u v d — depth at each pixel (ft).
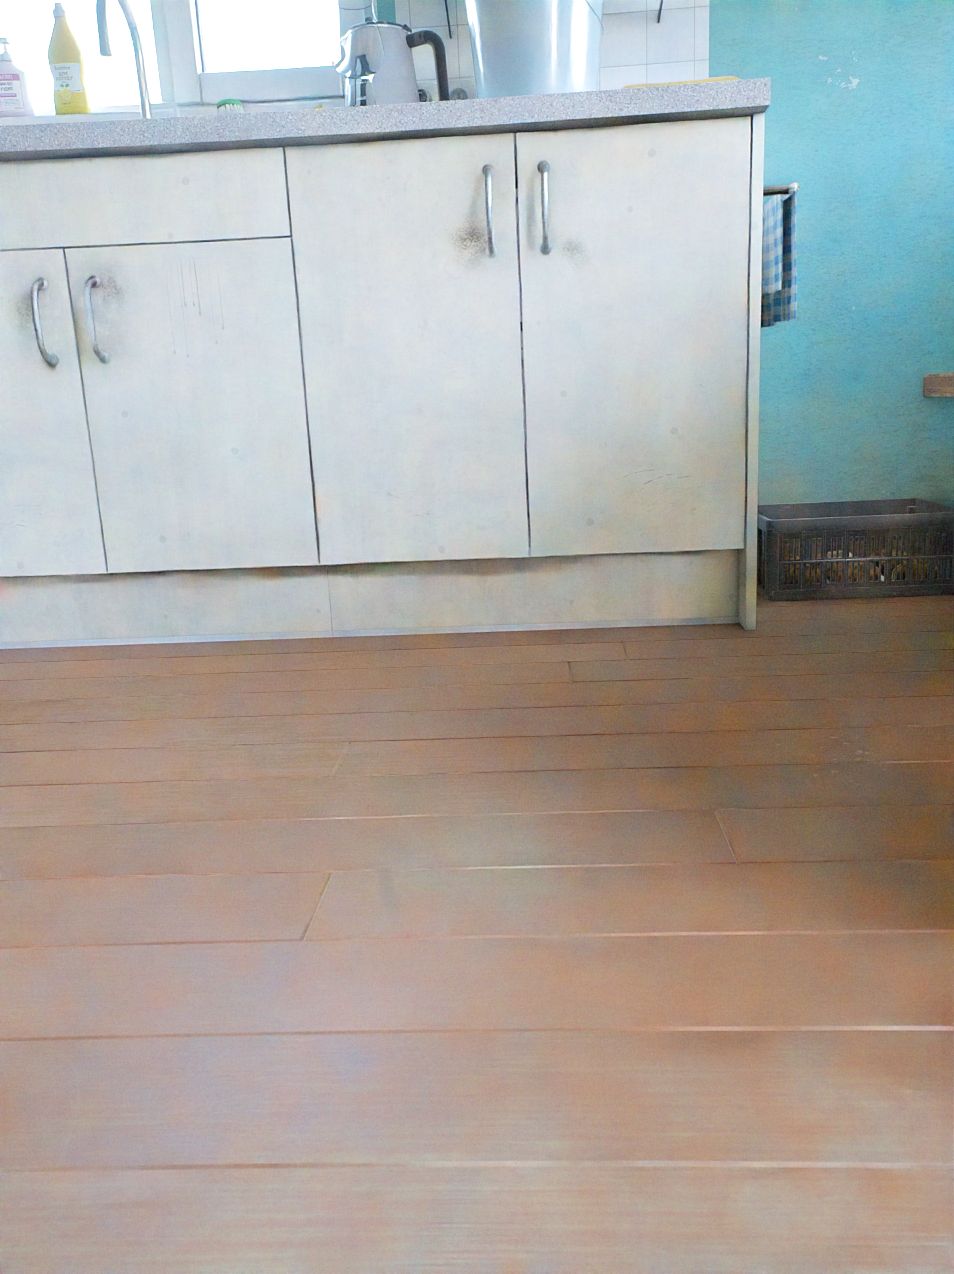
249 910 3.039
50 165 5.840
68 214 5.892
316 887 3.163
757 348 5.862
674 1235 1.811
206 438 6.130
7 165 5.852
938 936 2.728
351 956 2.758
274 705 5.126
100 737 4.753
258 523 6.226
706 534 6.106
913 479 7.844
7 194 5.886
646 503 6.084
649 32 7.237
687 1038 2.347
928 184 7.392
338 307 5.927
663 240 5.761
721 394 5.926
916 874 3.070
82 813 3.853
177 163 5.802
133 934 2.935
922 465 7.818
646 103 5.495
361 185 5.777
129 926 2.983
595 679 5.310
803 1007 2.445
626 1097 2.162
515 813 3.653
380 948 2.790
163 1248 1.840
